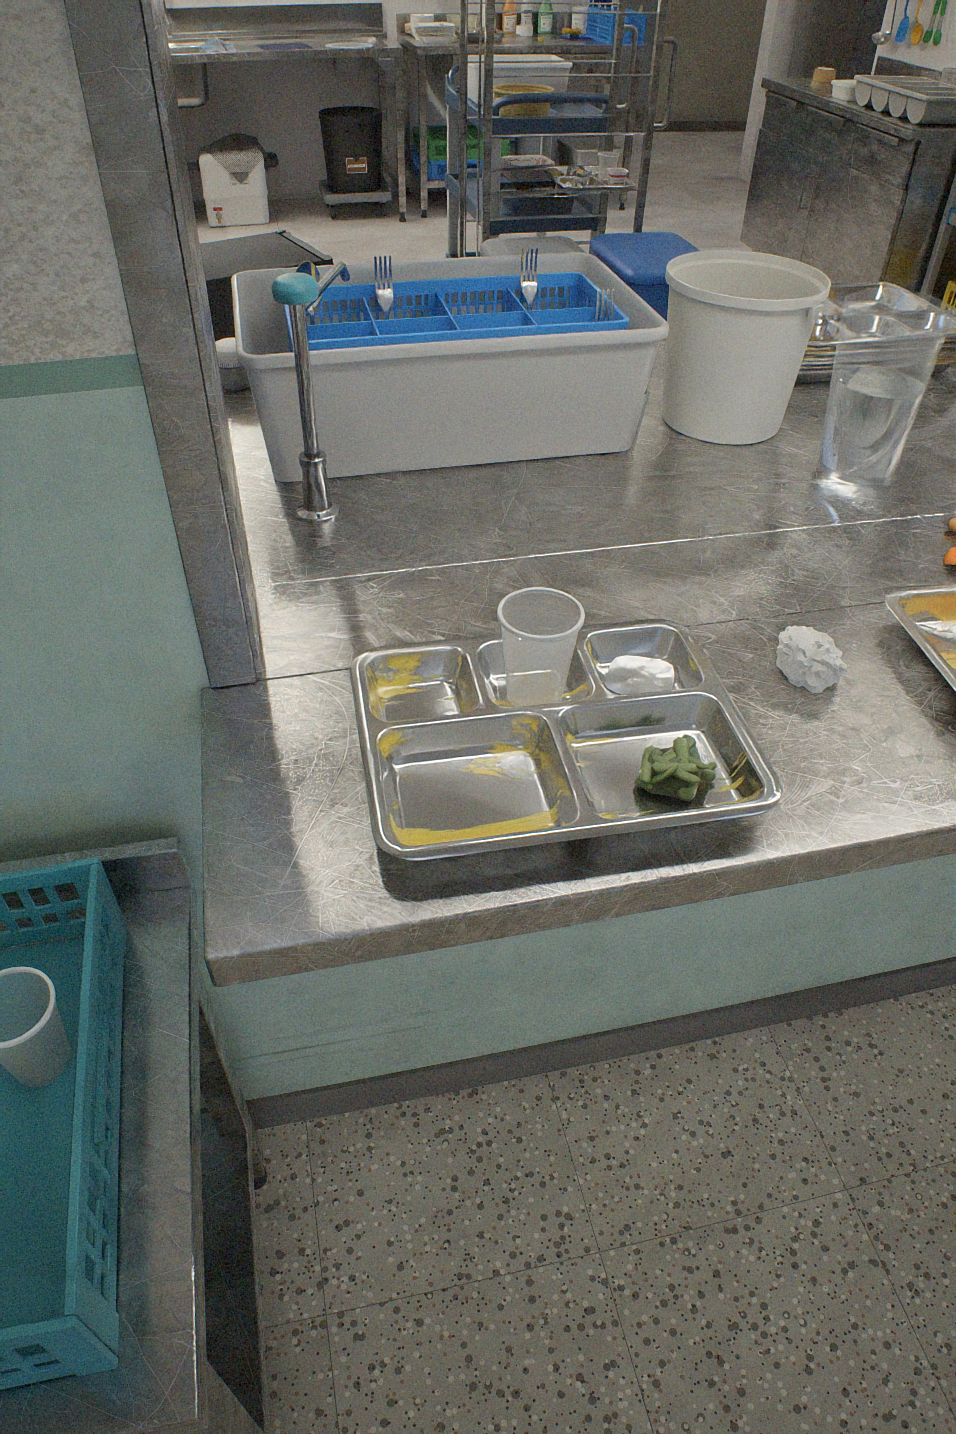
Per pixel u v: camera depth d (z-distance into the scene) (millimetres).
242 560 795
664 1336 1250
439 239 5114
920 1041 1582
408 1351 1235
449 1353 1234
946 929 1538
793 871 740
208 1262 1134
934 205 3482
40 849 970
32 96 546
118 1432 620
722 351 1164
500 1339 1247
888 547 1068
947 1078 1531
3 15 516
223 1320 1086
